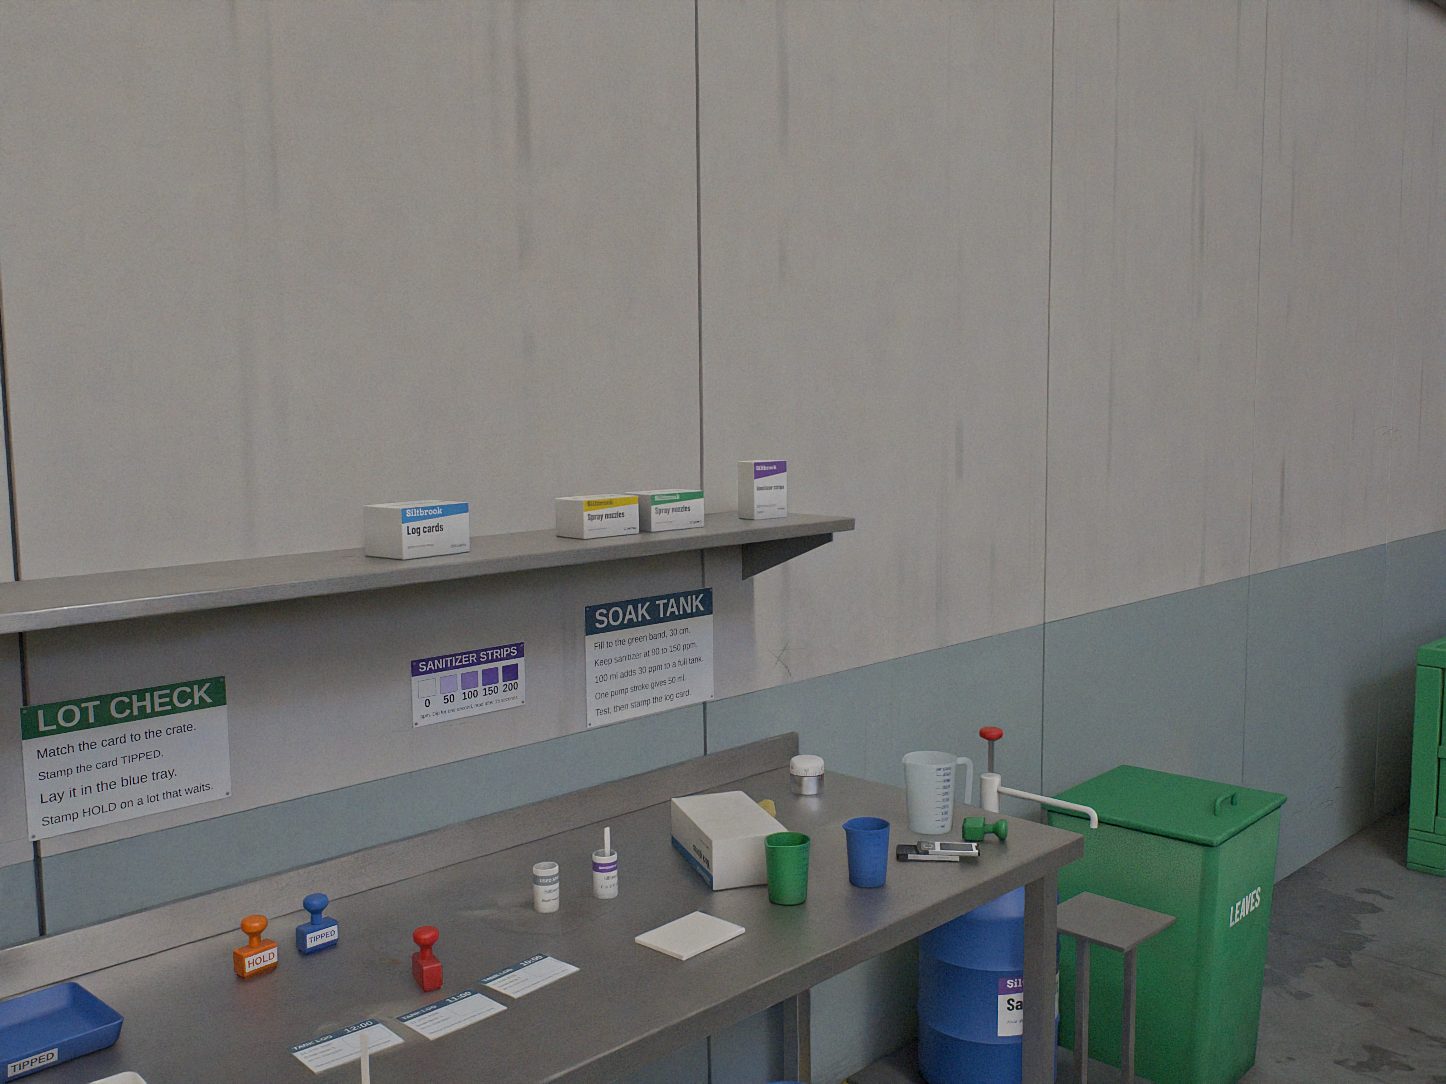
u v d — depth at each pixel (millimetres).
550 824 2192
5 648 1621
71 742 1680
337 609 1931
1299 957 3824
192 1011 1577
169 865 1783
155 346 1722
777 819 2269
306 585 1613
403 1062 1452
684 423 2386
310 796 1922
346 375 1915
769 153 2489
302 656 1897
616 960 1710
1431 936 3959
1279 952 3860
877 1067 2830
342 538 1928
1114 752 3572
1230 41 3756
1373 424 4724
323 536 1907
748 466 2303
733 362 2461
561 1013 1565
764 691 2583
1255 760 4216
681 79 2323
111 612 1453
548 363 2165
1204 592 3881
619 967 1689
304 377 1869
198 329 1760
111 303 1680
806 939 1770
